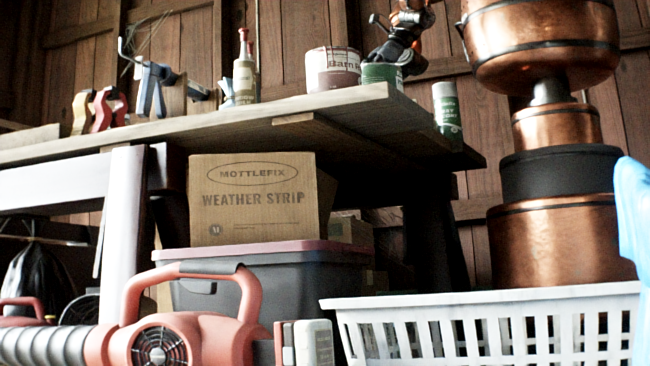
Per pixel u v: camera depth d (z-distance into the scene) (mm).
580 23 1589
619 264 1452
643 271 490
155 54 3445
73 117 3605
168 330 1082
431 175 1978
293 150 1698
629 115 2467
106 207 1468
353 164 1909
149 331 1088
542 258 1496
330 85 1369
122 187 1448
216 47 3178
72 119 3606
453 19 2820
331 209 1949
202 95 1724
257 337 1085
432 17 1694
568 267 1464
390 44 1677
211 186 1345
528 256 1520
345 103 1309
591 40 1588
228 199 1341
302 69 3073
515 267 1546
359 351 1101
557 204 1496
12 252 2434
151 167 1479
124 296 1199
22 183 1651
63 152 1600
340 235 2359
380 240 2782
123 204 1427
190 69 3334
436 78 2784
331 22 3056
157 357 1070
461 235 2651
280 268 1245
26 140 1675
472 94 2731
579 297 978
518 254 1542
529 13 1607
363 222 2505
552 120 1622
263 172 1356
